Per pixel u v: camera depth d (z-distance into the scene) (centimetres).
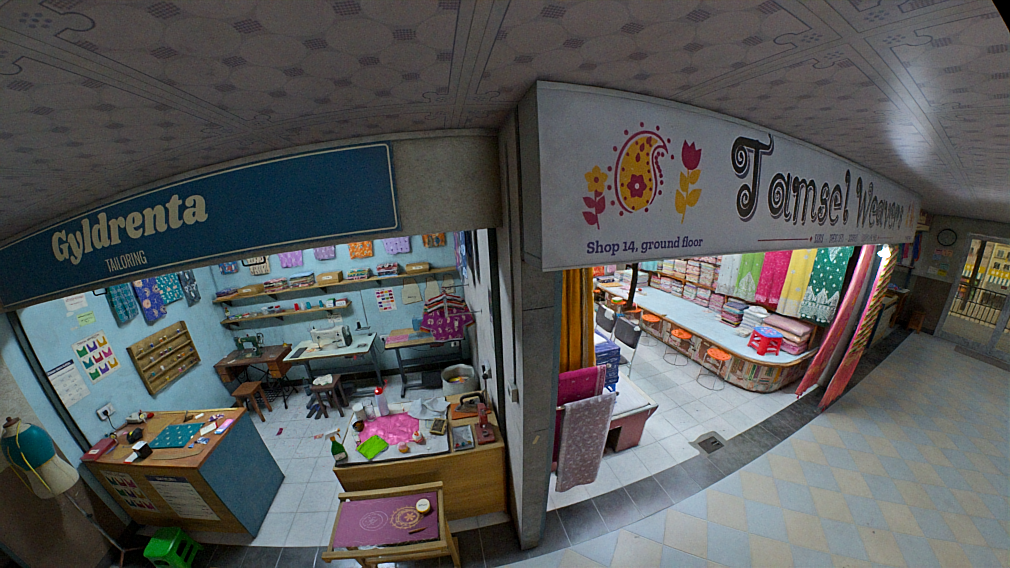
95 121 26.9
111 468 106.2
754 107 55.3
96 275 71.6
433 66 45.7
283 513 169.2
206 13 19.3
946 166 48.6
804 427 190.6
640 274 510.3
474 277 218.6
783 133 69.9
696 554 125.1
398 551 99.8
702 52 36.4
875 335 266.5
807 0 17.7
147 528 128.0
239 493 146.2
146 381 169.1
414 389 334.7
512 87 57.8
